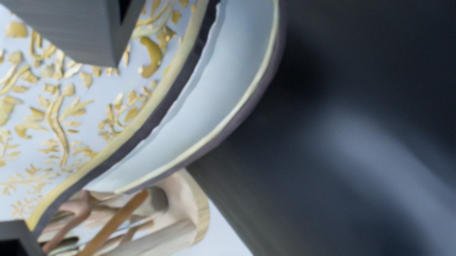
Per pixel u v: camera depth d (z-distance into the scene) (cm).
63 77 7.7
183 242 44.2
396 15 15.1
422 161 13.0
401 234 13.2
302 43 15.7
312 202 15.5
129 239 44.9
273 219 17.5
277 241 17.8
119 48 5.9
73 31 5.2
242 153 17.9
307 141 15.3
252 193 18.1
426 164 12.9
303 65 15.5
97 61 6.1
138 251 39.2
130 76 8.3
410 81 13.8
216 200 21.6
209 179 21.2
